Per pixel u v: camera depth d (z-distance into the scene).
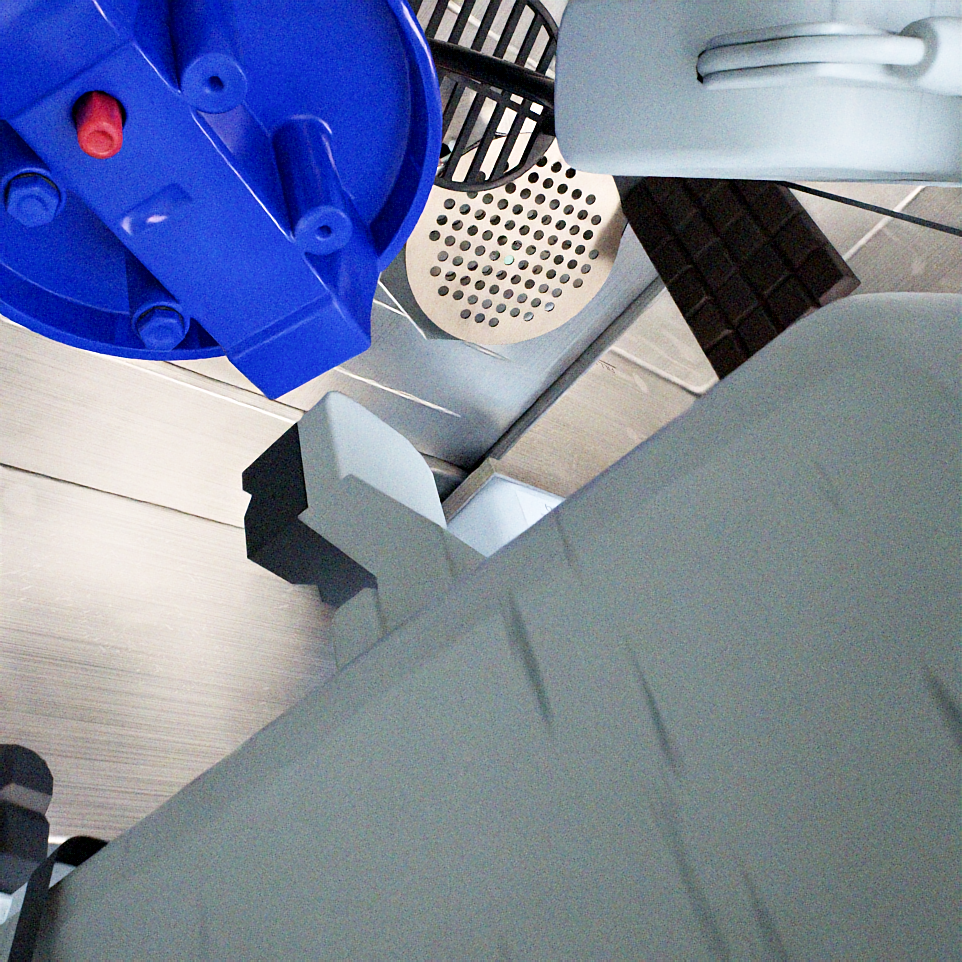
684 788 0.055
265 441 0.742
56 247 0.288
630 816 0.056
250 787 0.078
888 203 1.137
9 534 0.664
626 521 0.066
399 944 0.062
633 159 0.203
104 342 0.299
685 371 1.258
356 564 0.117
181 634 0.701
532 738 0.063
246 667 0.719
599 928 0.054
